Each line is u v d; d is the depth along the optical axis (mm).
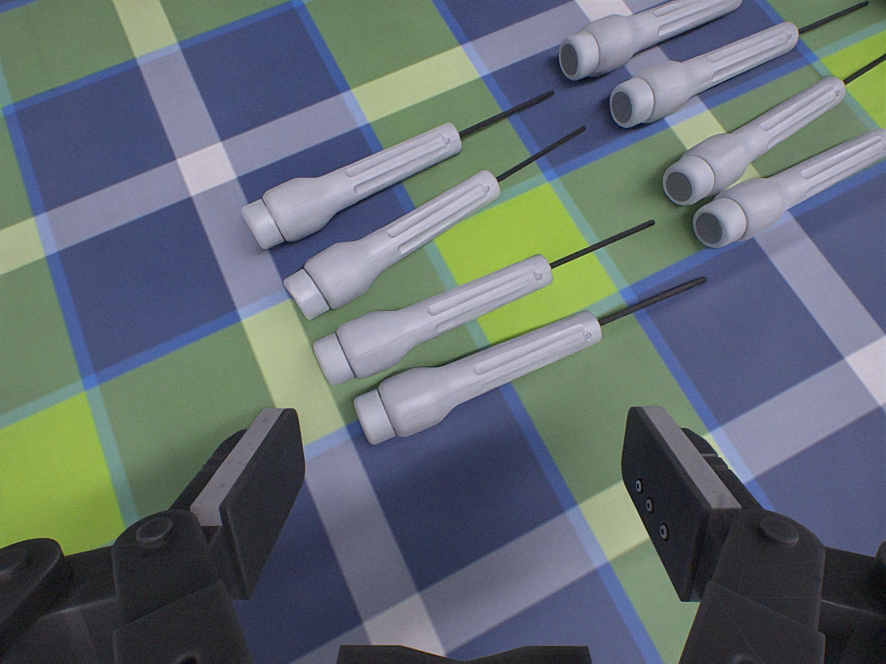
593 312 166
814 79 193
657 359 162
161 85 194
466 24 202
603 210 177
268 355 162
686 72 173
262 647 138
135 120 189
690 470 91
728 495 84
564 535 146
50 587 70
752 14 203
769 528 73
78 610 70
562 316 166
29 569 70
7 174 182
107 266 172
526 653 60
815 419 156
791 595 64
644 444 107
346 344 144
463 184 167
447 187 180
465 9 204
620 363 161
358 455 153
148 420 156
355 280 154
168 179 181
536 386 159
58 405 158
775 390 159
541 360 151
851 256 172
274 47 199
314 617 140
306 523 148
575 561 144
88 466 153
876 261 171
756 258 172
